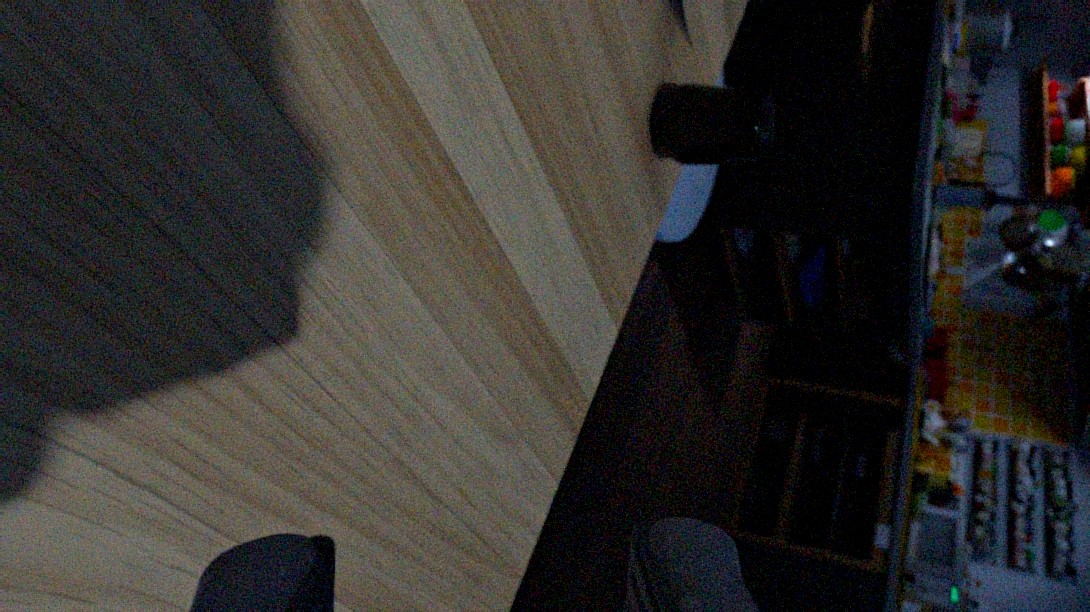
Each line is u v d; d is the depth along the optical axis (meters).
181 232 0.186
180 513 0.192
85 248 0.166
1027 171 6.172
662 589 0.089
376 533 0.261
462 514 0.308
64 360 0.165
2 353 0.155
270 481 0.217
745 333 4.271
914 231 2.858
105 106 0.168
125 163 0.173
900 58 3.720
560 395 0.380
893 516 3.966
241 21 0.197
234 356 0.203
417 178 0.267
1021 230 5.395
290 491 0.224
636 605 0.096
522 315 0.340
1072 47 6.710
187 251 0.188
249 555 0.087
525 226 0.336
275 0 0.207
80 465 0.170
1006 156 5.926
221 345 0.199
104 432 0.173
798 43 3.979
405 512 0.275
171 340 0.186
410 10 0.257
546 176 0.350
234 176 0.199
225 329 0.200
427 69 0.267
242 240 0.203
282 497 0.222
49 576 0.169
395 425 0.266
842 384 4.530
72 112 0.162
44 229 0.159
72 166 0.163
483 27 0.296
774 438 4.559
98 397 0.172
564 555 2.341
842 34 3.949
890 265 3.102
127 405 0.177
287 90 0.213
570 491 2.346
